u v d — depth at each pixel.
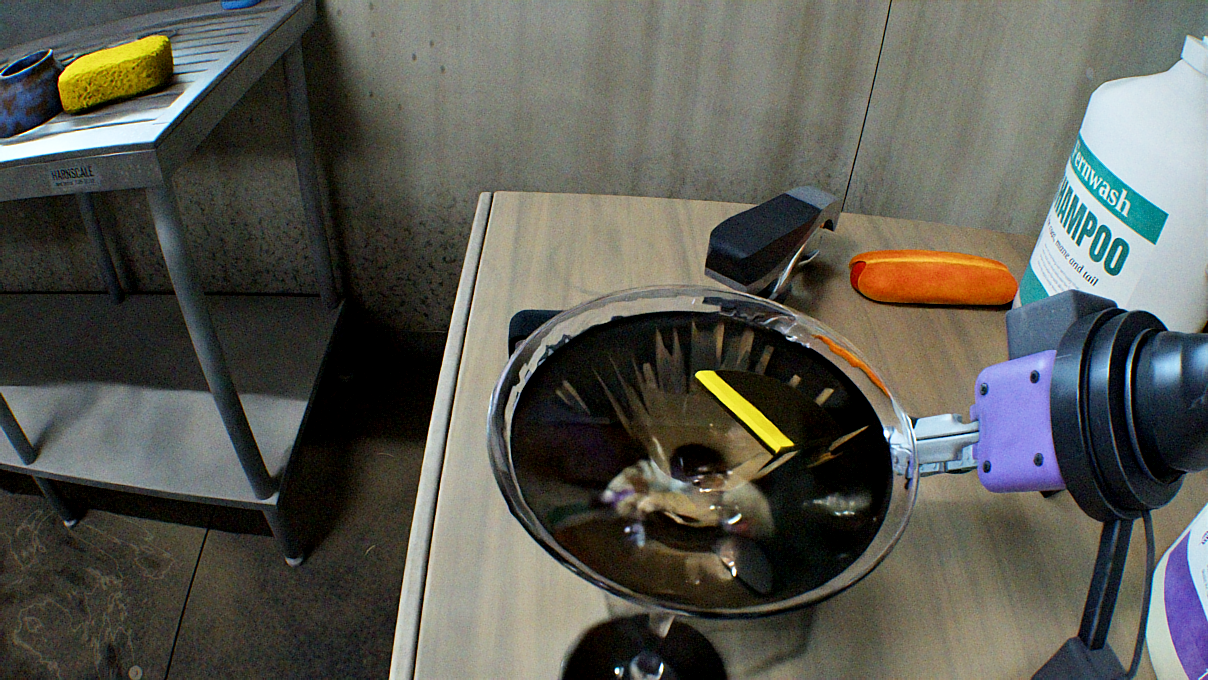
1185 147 0.333
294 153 1.350
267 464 1.211
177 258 0.824
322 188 1.408
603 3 1.177
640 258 0.553
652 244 0.568
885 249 0.590
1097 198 0.400
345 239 1.494
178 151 0.743
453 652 0.322
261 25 0.962
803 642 0.334
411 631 0.329
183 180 1.370
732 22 1.199
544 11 1.185
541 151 1.373
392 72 1.250
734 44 1.227
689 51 1.238
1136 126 0.357
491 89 1.284
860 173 1.355
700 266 0.551
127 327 1.437
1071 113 0.676
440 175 1.402
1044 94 0.727
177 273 0.837
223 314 1.489
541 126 1.338
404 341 1.679
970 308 0.541
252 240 1.484
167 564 1.258
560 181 1.418
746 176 1.412
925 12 1.024
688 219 0.597
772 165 1.394
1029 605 0.347
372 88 1.269
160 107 0.769
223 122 1.289
